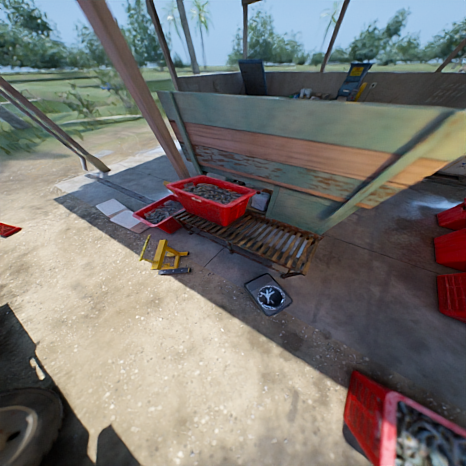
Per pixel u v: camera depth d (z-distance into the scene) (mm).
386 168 580
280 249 958
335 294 1168
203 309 1110
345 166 647
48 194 2130
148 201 1990
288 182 883
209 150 964
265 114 616
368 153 565
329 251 1431
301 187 871
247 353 940
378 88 2812
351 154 595
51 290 1220
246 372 882
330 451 700
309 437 727
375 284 1216
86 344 981
